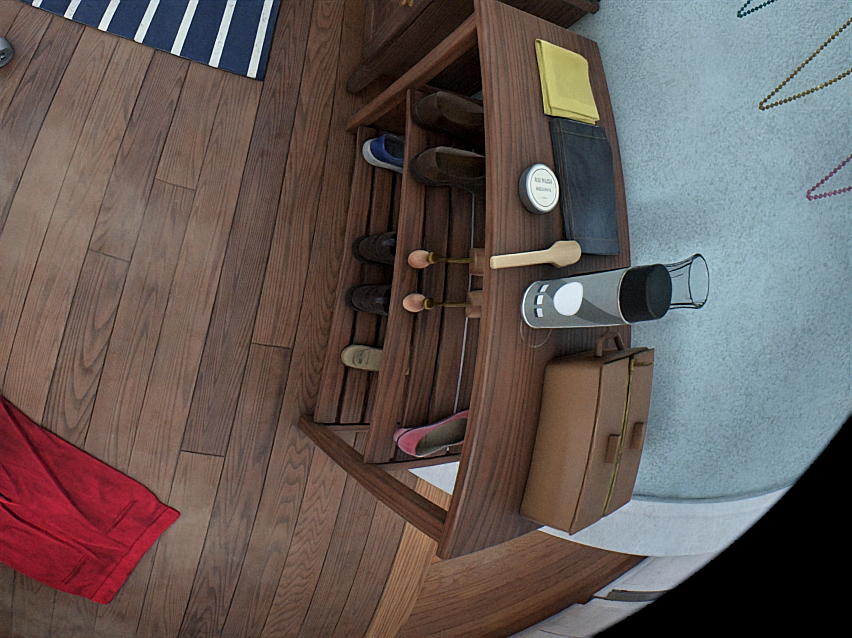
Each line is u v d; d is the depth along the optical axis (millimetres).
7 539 298
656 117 555
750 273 261
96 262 810
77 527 389
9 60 1007
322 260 943
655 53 598
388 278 884
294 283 895
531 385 333
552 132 560
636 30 661
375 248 822
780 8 346
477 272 677
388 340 587
